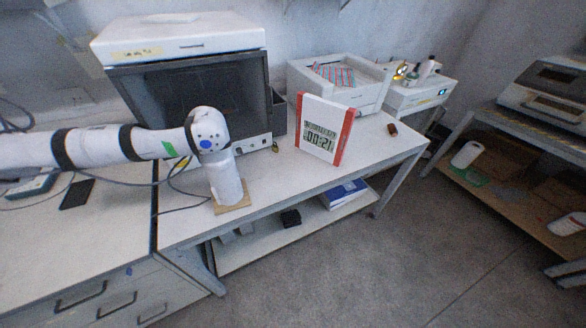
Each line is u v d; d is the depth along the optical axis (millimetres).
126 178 735
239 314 1027
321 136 750
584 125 940
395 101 1120
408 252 1261
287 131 961
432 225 1398
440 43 1597
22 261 525
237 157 823
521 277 1164
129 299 710
